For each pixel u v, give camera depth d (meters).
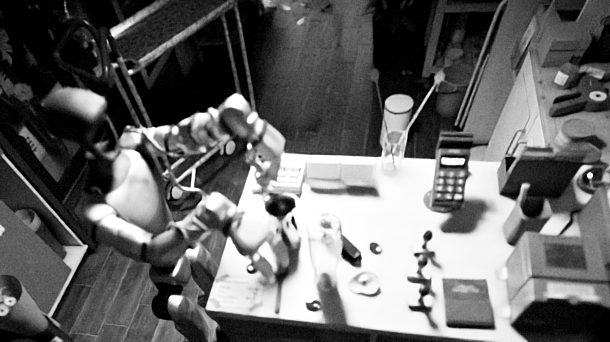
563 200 1.022
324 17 3.366
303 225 1.071
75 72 1.540
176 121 2.880
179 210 2.443
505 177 1.017
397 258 0.988
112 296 2.179
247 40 3.315
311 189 1.132
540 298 0.767
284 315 0.943
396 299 0.933
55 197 1.976
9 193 1.913
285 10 3.490
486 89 2.151
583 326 0.818
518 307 0.830
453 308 0.891
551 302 0.763
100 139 2.252
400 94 2.325
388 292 0.944
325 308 0.941
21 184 1.834
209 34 3.065
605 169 0.991
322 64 3.036
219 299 0.983
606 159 1.232
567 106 1.319
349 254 0.987
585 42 1.387
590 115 1.332
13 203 1.982
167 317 1.277
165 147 0.964
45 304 2.002
